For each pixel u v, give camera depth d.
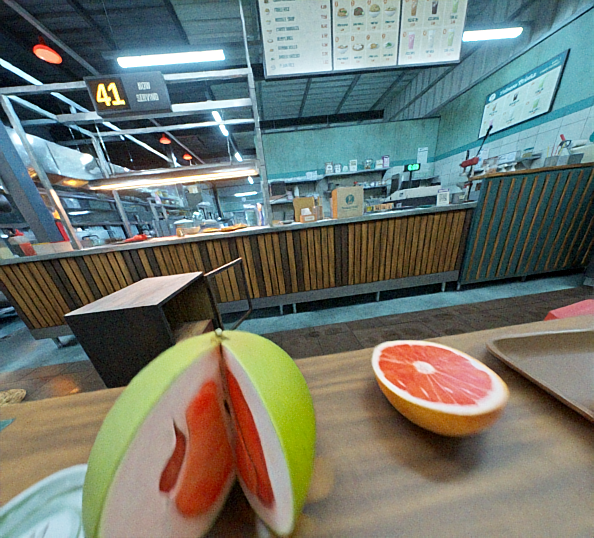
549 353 0.244
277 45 1.439
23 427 0.233
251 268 1.683
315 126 5.838
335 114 5.075
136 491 0.091
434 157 3.833
